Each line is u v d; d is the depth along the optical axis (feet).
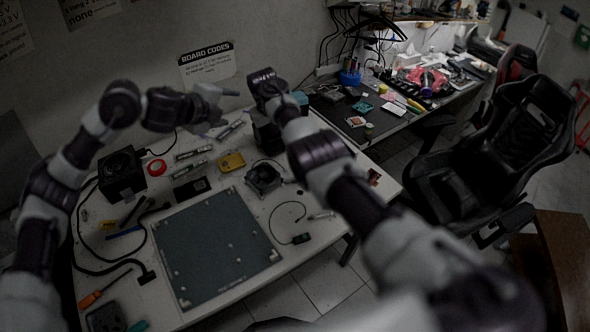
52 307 0.534
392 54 4.121
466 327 0.381
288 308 3.705
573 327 1.746
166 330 1.434
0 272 1.307
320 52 3.438
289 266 1.876
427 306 0.589
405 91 3.727
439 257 0.598
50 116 1.785
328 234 2.085
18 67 1.290
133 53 2.041
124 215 2.101
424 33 4.713
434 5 4.167
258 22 2.654
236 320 3.513
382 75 4.038
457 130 6.483
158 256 1.852
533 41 6.636
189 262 1.828
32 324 0.386
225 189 2.369
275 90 1.768
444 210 3.452
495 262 4.098
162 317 1.499
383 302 0.364
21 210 0.746
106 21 1.666
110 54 1.890
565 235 2.889
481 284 0.474
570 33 6.331
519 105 3.218
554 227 3.039
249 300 3.772
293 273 4.151
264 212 2.225
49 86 1.624
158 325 1.450
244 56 2.866
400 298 0.363
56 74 1.616
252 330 2.820
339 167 1.162
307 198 2.347
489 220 3.154
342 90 3.771
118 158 2.403
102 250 1.813
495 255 4.212
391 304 0.356
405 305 0.351
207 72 2.709
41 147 1.863
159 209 2.158
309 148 1.327
